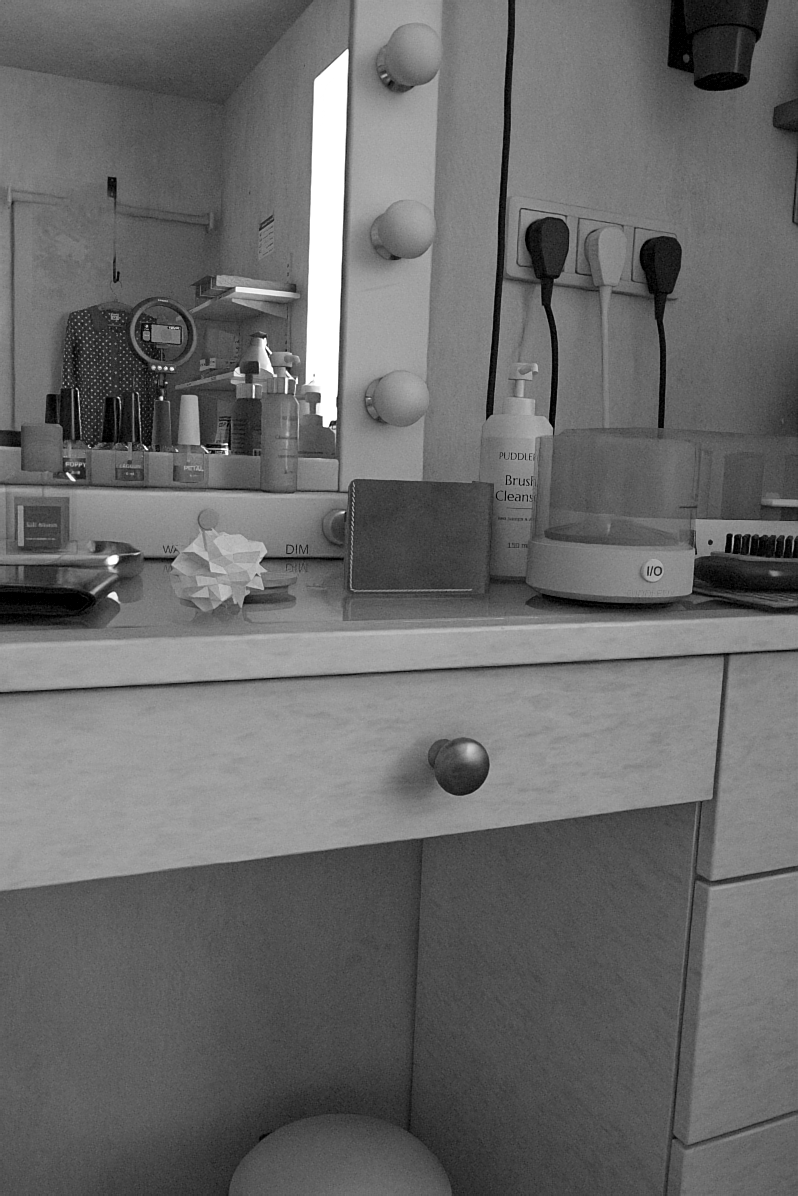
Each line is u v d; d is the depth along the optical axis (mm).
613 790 615
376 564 622
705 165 1110
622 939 743
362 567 619
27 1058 933
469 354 1022
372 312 914
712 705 639
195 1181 1021
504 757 579
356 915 1056
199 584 518
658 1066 708
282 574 628
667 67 1073
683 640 607
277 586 614
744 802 662
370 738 542
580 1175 797
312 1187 800
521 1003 875
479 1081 946
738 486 872
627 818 736
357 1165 823
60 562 634
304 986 1042
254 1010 1023
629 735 615
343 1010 1066
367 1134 865
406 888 1077
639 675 612
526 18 998
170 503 785
